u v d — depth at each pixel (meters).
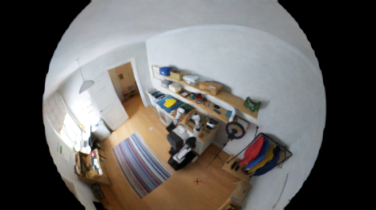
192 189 1.423
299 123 0.455
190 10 0.417
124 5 0.146
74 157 0.606
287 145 0.683
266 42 0.518
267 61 0.653
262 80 0.834
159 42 1.887
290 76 0.456
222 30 0.845
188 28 1.135
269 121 0.950
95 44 0.517
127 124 2.958
